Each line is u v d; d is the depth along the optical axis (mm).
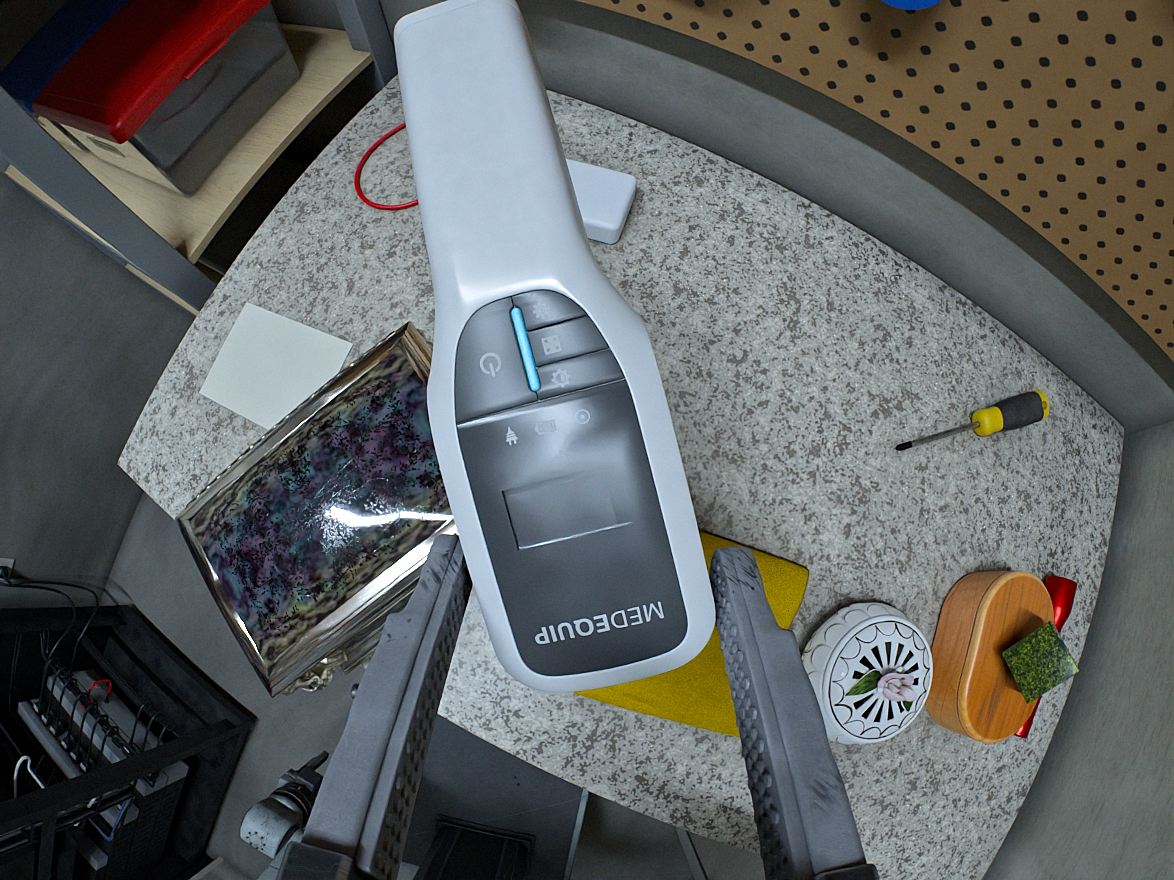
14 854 354
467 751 937
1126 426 439
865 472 414
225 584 245
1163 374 344
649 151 477
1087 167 241
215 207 430
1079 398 443
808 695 102
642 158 474
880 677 315
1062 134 236
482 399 131
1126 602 365
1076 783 312
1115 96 183
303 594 242
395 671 103
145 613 1170
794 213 468
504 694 367
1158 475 378
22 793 522
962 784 354
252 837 465
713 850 897
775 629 119
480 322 128
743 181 474
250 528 246
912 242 447
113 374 991
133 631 1076
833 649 337
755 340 435
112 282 876
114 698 932
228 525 248
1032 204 303
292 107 461
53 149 217
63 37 337
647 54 401
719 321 438
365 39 461
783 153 439
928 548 402
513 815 910
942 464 419
